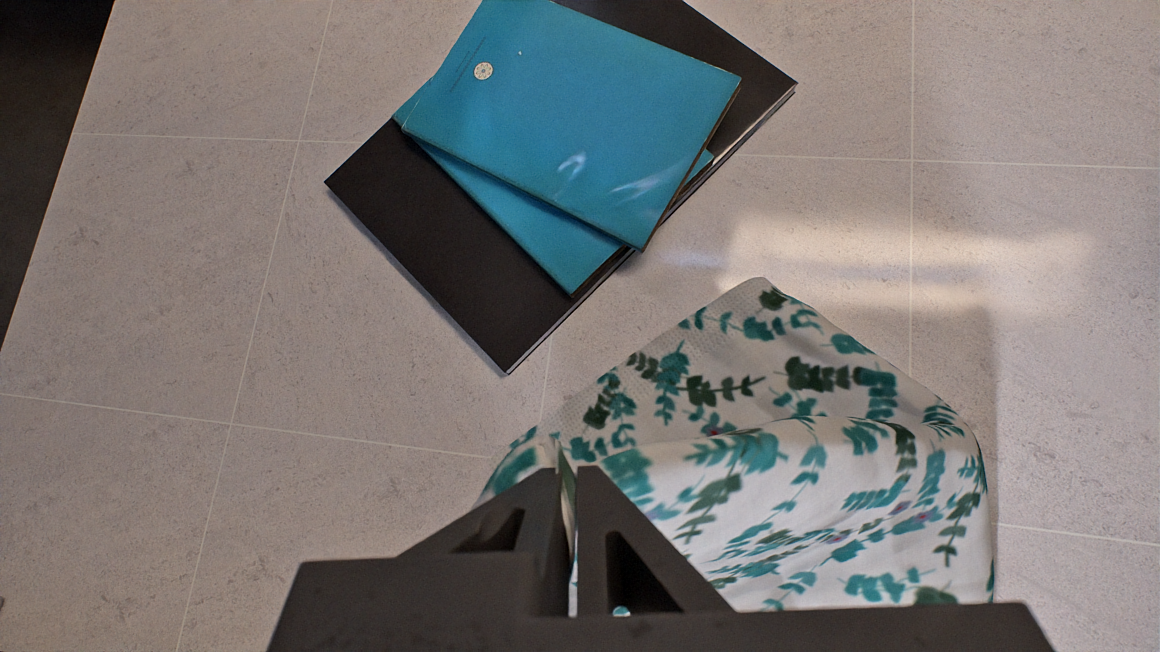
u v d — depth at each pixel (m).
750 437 0.175
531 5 0.373
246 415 0.373
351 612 0.077
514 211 0.357
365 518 0.346
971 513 0.271
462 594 0.077
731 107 0.357
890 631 0.069
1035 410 0.304
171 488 0.370
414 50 0.414
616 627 0.072
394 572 0.081
